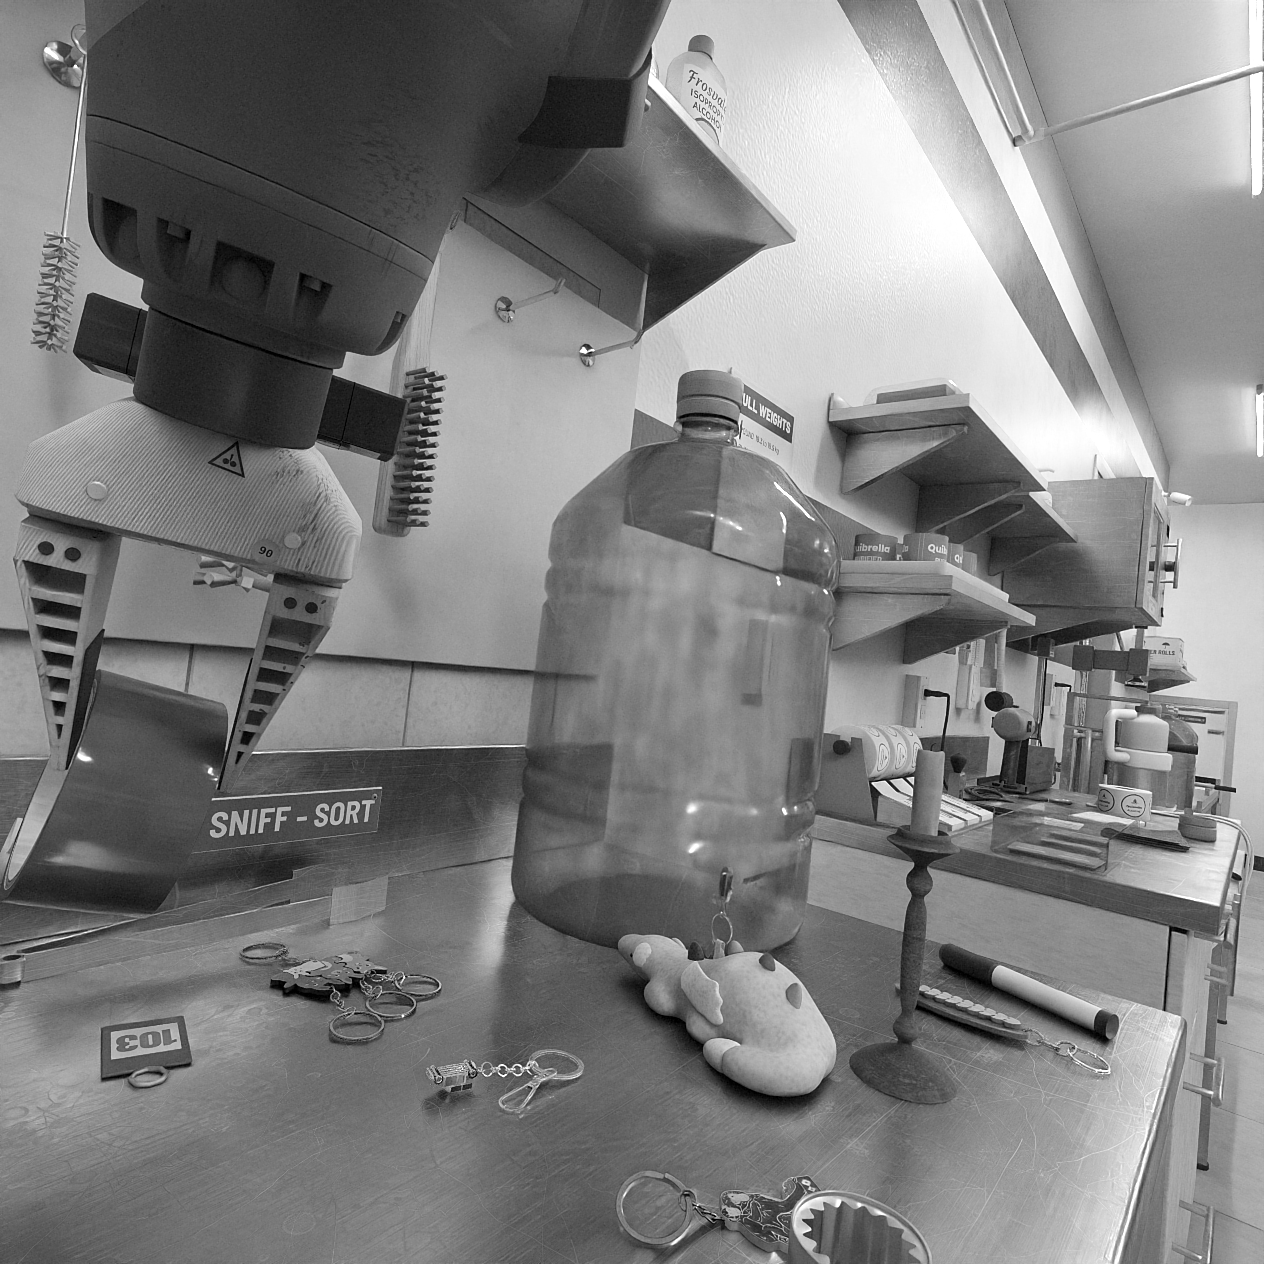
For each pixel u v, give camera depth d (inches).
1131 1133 17.05
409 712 29.93
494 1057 17.21
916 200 65.97
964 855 46.81
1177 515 261.68
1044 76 89.65
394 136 9.05
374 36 8.36
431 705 30.68
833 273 55.00
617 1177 13.70
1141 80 88.82
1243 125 93.90
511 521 32.65
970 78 74.37
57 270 18.92
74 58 19.76
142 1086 14.82
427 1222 12.18
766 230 34.01
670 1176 13.17
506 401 32.06
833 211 54.42
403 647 28.95
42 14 19.74
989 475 64.42
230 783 12.72
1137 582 85.29
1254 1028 114.20
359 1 8.15
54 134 20.05
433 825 30.40
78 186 20.50
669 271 38.36
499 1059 17.15
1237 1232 67.98
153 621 22.44
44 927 20.82
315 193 8.85
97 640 11.61
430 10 8.43
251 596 24.54
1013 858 45.30
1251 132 94.88
